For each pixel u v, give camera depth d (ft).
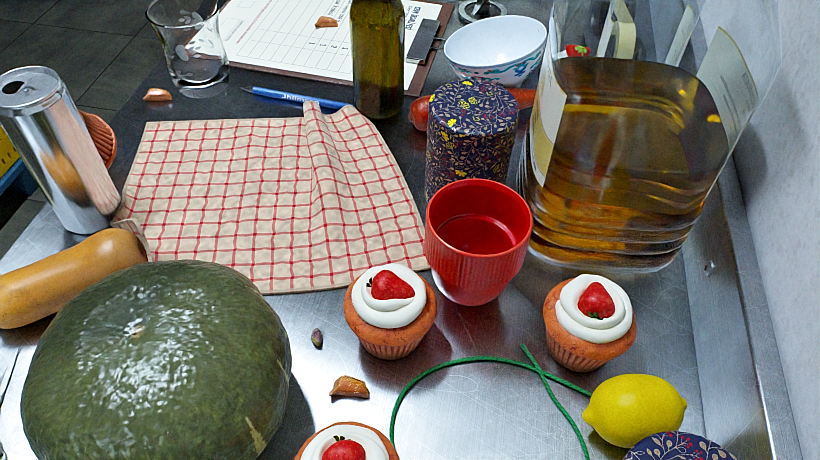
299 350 1.678
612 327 1.511
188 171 2.108
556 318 1.563
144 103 2.366
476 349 1.693
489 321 1.753
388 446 1.343
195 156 2.161
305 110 2.228
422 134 2.282
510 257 1.524
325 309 1.767
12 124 1.563
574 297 1.549
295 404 1.575
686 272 1.866
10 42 7.804
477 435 1.533
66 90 1.630
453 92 1.836
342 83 2.462
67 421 1.181
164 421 1.181
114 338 1.268
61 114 1.613
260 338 1.347
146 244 1.719
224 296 1.366
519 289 1.829
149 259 1.724
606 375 1.649
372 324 1.526
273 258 1.871
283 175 2.103
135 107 2.349
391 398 1.592
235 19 2.755
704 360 1.624
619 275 1.872
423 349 1.689
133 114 2.321
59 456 1.179
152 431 1.176
